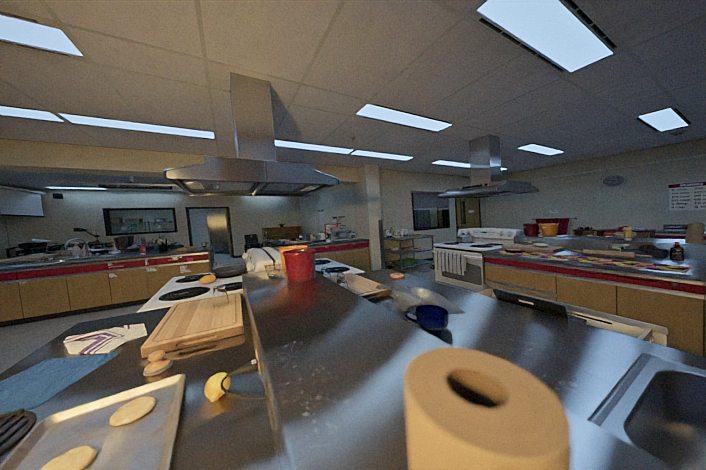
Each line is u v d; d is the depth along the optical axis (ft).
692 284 4.080
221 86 5.163
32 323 8.584
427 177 16.884
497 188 7.855
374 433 0.953
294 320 2.068
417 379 0.598
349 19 3.571
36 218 16.502
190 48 4.017
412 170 15.605
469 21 3.696
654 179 12.273
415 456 0.539
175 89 5.202
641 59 4.842
